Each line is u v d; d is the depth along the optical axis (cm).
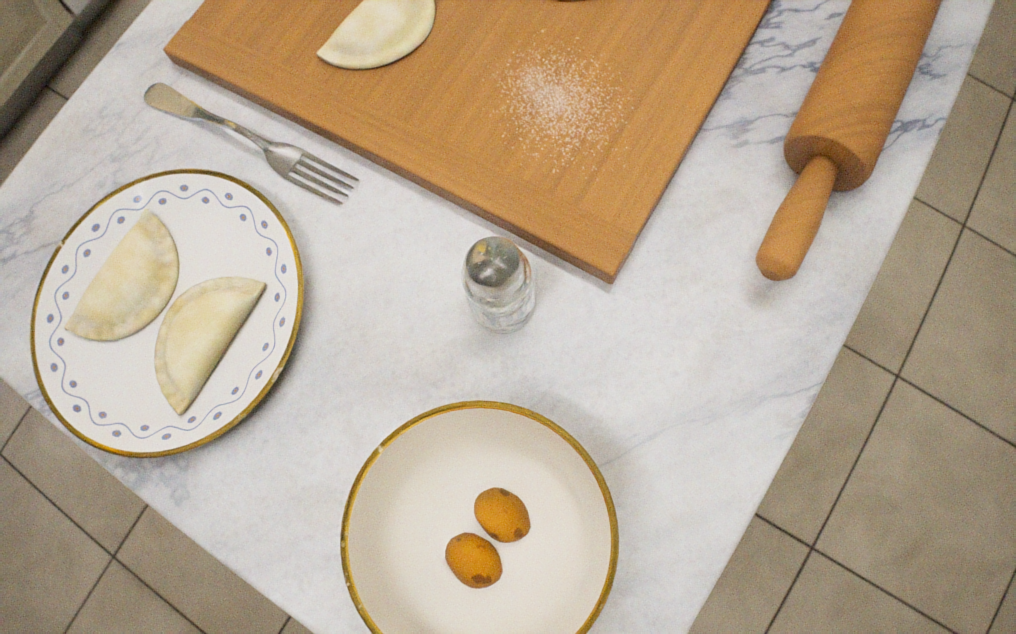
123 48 54.5
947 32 48.4
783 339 43.5
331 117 48.5
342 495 43.3
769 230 41.9
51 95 149.9
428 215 47.8
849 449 114.7
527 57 48.4
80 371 46.2
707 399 42.9
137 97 52.9
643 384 43.5
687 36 47.9
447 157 46.8
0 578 121.3
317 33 50.6
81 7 141.5
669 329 44.3
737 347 43.6
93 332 46.4
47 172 51.9
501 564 40.3
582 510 38.8
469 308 45.8
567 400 43.7
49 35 139.0
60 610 118.8
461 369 44.8
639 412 43.1
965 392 115.3
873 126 41.0
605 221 44.6
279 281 46.2
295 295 45.3
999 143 127.0
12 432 128.9
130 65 53.9
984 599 105.9
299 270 45.5
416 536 40.7
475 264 38.4
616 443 42.7
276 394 45.4
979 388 115.2
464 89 48.2
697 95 46.5
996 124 128.1
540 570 40.0
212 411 44.2
